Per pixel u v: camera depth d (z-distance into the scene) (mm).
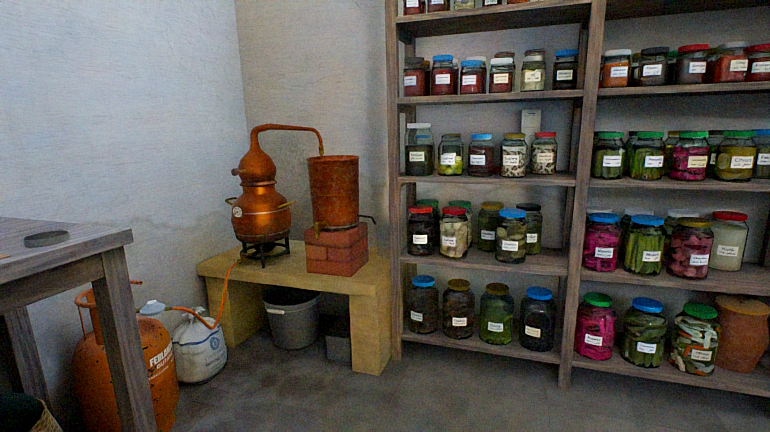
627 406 1563
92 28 1433
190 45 1852
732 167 1327
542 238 1876
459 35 1792
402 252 1832
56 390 1384
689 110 1583
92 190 1464
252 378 1789
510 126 1810
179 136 1820
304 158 2184
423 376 1775
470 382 1727
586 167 1450
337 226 1716
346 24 1944
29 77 1260
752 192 1578
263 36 2098
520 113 1784
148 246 1698
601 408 1555
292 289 2197
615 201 1741
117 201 1557
